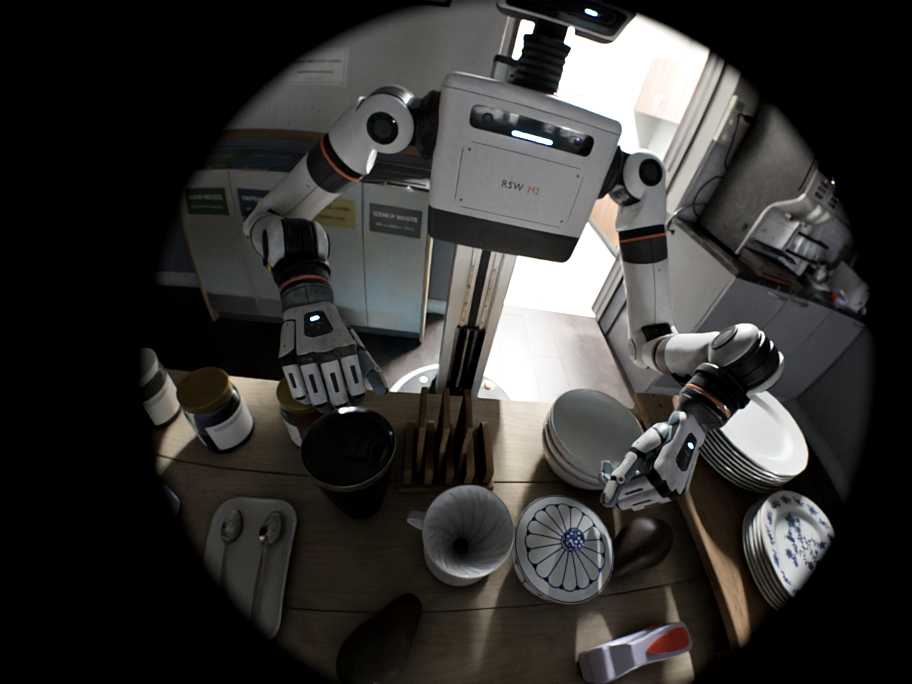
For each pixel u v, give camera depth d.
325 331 0.340
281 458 0.410
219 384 0.354
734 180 1.418
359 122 0.440
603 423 0.527
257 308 1.469
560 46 0.414
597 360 2.032
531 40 0.415
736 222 1.410
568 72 3.136
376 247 1.342
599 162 0.500
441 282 1.832
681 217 1.676
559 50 0.419
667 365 0.512
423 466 0.445
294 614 0.293
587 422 0.528
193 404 0.325
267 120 1.148
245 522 0.338
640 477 0.322
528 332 2.066
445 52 1.092
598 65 3.099
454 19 1.005
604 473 0.364
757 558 0.365
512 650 0.323
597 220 3.758
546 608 0.363
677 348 0.475
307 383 0.319
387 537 0.379
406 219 1.273
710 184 1.554
